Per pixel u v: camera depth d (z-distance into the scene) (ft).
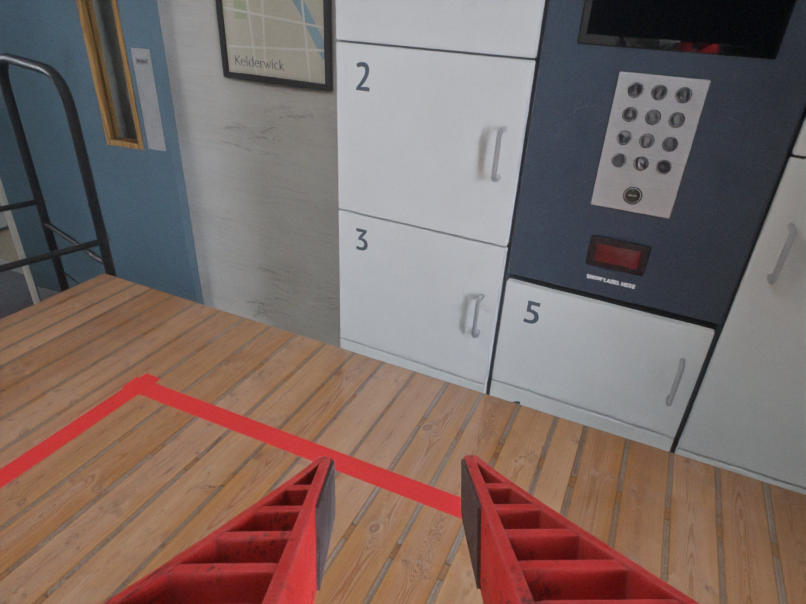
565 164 3.260
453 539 2.389
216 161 6.671
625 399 3.736
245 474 2.651
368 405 3.133
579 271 3.503
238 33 5.746
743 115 2.771
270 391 3.200
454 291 3.978
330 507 0.531
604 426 3.901
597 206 3.281
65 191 7.237
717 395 3.436
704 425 3.560
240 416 3.003
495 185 3.498
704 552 2.390
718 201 2.984
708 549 2.405
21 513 2.403
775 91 2.673
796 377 3.185
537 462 2.808
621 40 2.856
